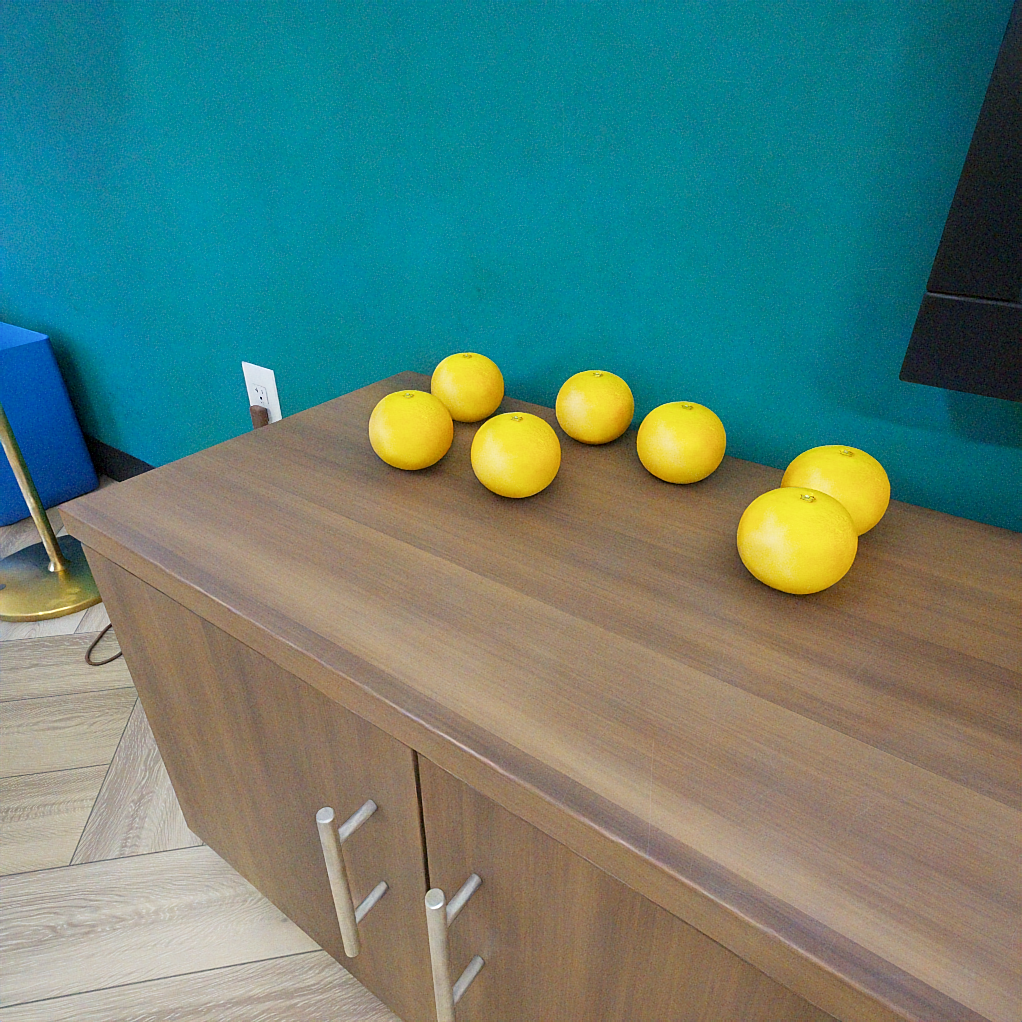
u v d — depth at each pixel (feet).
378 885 1.760
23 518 5.061
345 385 3.436
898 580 1.703
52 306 4.944
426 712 1.331
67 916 2.635
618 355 2.482
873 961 0.955
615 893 1.184
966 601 1.634
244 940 2.558
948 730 1.301
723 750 1.257
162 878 2.759
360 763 1.560
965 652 1.484
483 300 2.727
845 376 2.071
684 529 1.899
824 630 1.542
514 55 2.247
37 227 4.581
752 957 1.027
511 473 1.918
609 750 1.255
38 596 4.190
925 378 1.542
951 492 2.037
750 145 1.962
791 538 1.532
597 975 1.336
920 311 1.496
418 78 2.485
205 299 3.823
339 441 2.375
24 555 4.568
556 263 2.472
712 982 1.128
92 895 2.702
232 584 1.677
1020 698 1.372
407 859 1.629
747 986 1.079
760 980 1.054
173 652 1.970
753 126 1.938
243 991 2.415
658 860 1.076
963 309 1.450
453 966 1.736
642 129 2.113
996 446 1.922
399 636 1.518
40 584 4.277
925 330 1.504
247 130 3.089
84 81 3.626
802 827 1.126
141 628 2.042
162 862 2.816
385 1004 2.187
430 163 2.604
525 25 2.187
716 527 1.909
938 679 1.414
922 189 1.779
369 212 2.878
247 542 1.835
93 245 4.268
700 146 2.038
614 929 1.233
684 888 1.053
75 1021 2.342
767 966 1.016
